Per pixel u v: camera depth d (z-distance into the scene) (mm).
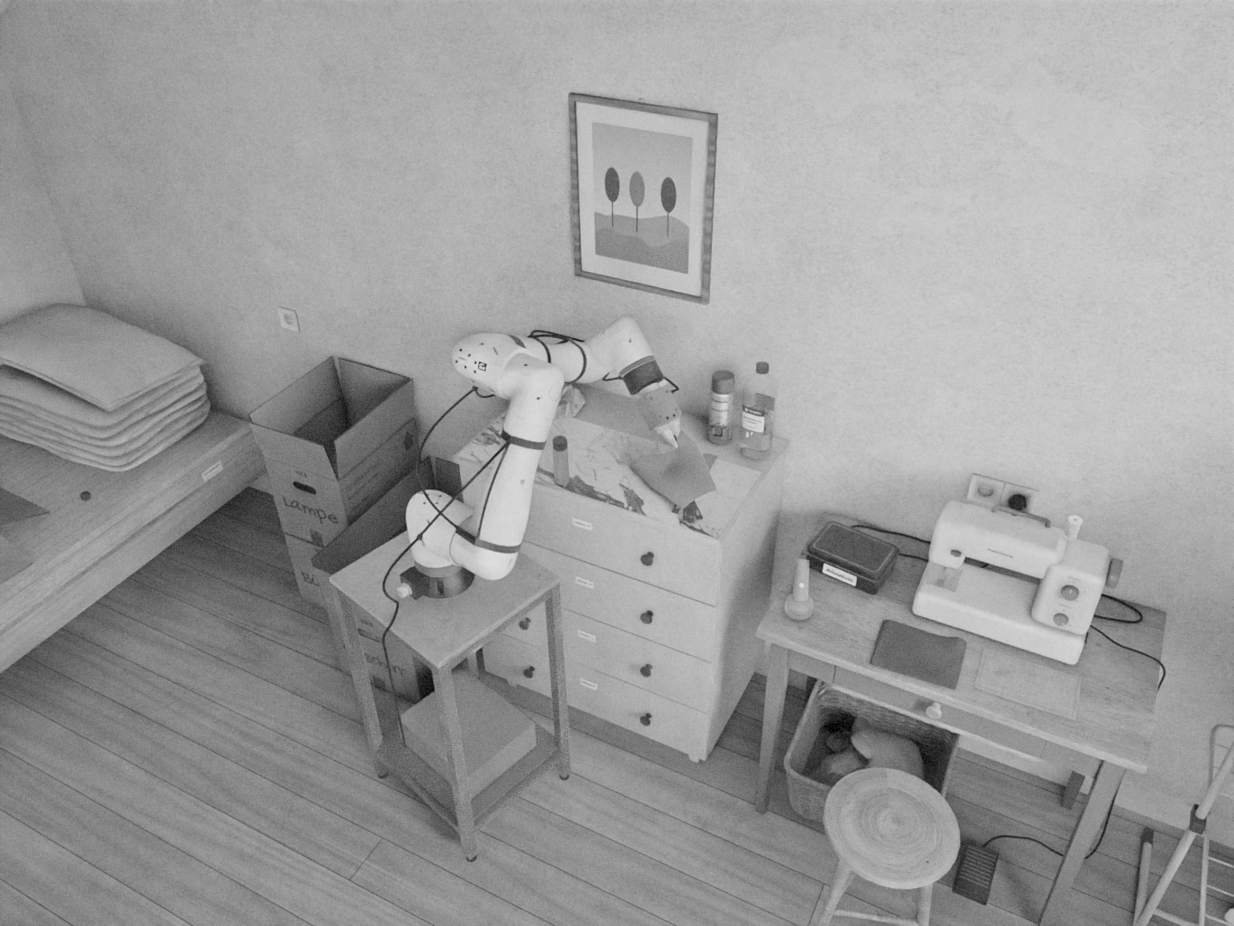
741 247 2557
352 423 3603
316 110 2973
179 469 3626
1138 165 2039
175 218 3534
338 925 2666
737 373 2767
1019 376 2393
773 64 2275
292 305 3487
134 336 3571
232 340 3751
